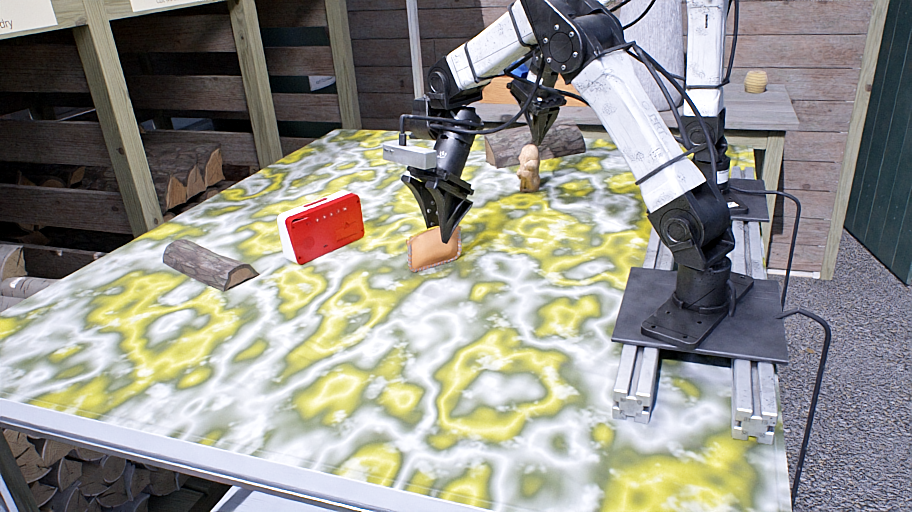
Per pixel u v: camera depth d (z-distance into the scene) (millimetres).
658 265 992
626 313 850
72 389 849
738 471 659
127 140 1384
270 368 866
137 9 1378
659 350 834
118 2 1332
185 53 2407
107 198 1483
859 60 2377
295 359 882
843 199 2596
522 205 1328
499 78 2402
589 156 1584
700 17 1062
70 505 1424
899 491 1735
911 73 2586
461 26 2783
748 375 731
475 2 2723
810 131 2537
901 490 1737
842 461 1842
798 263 2763
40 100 2073
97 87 1333
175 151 1852
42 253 1638
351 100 2259
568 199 1343
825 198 2618
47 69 1376
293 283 1080
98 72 1316
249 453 723
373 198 1412
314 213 1132
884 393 2090
